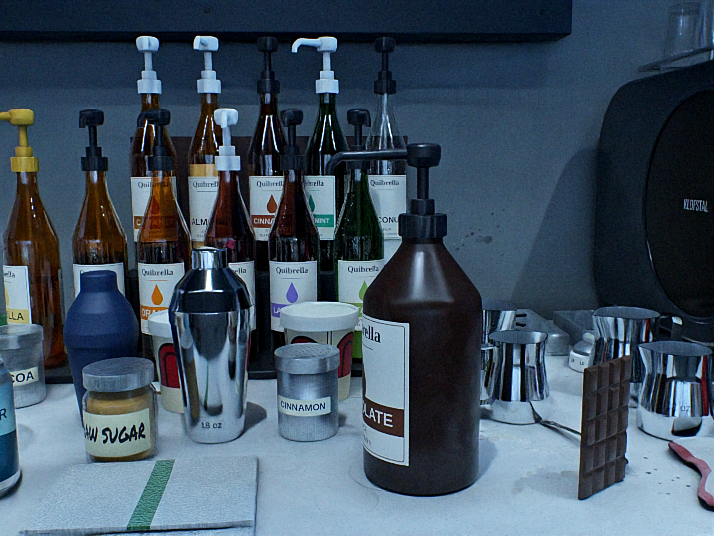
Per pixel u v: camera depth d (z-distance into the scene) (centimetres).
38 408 86.2
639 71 122.2
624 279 115.8
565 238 131.4
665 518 58.6
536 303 133.0
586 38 126.2
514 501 61.7
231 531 55.7
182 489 61.5
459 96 126.4
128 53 121.9
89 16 111.2
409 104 126.1
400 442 62.1
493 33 115.5
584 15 125.6
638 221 110.5
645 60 127.4
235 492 60.9
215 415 74.0
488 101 126.8
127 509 57.9
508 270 131.7
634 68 127.5
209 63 107.5
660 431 75.1
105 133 123.7
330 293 108.2
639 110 109.6
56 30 111.3
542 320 117.6
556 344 107.9
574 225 131.2
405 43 124.5
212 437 74.6
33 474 67.7
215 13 112.3
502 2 114.7
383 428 62.9
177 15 112.0
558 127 128.3
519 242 131.0
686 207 95.5
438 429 61.5
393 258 64.0
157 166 96.1
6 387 62.0
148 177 106.5
